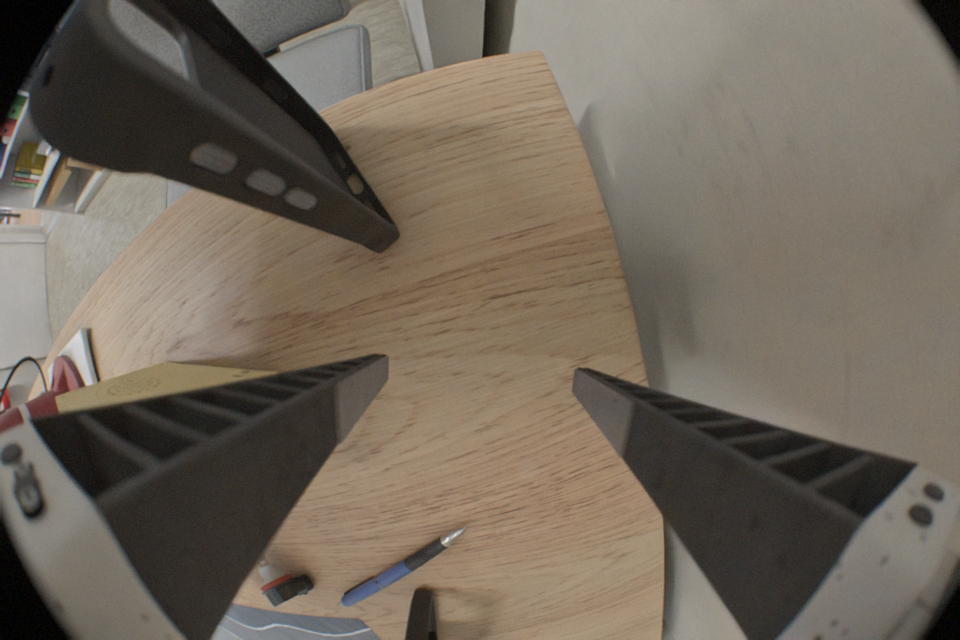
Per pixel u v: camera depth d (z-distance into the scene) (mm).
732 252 133
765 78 69
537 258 157
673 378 231
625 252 254
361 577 174
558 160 152
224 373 139
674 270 192
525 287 158
